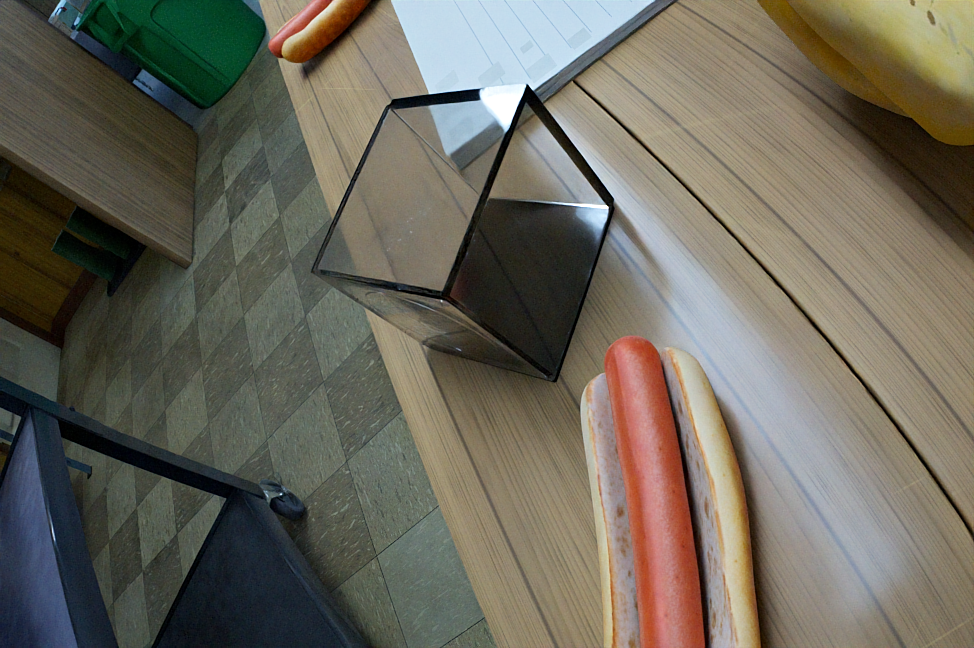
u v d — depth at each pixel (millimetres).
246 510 1230
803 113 232
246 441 1651
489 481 259
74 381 2730
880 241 196
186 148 2658
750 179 237
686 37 284
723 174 246
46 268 2881
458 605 1092
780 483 191
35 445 826
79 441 1026
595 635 208
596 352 252
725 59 265
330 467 1418
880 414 177
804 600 171
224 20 2619
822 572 171
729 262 231
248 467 1604
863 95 196
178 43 2515
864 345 188
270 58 2634
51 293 2982
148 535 1807
